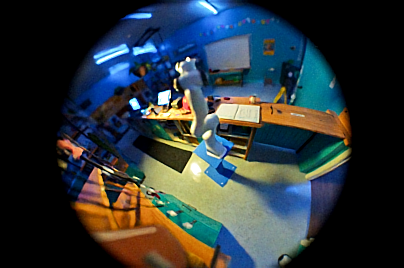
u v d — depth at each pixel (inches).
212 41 108.59
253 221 34.24
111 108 216.51
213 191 50.97
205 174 59.72
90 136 28.67
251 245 26.69
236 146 50.67
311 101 37.57
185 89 17.70
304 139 37.37
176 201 42.53
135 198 24.40
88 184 14.27
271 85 119.16
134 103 79.27
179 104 51.55
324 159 23.52
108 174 18.16
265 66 108.95
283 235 24.10
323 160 24.19
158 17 47.69
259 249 24.07
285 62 80.83
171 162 74.11
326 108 24.73
